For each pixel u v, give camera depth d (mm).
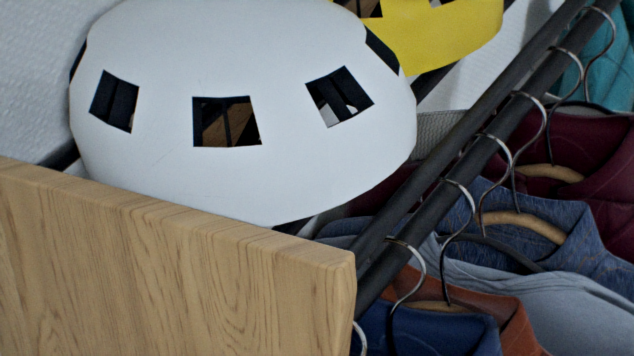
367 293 1103
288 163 1003
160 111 1016
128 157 1038
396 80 1043
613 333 1271
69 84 1095
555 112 1443
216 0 1058
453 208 1417
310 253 955
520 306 1230
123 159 1043
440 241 1346
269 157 1001
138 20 1056
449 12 1165
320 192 1016
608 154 1432
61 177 1054
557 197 1433
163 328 1062
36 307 1128
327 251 956
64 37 1173
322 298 960
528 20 2082
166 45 1026
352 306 973
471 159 1240
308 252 956
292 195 1013
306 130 999
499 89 1174
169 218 1001
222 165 1007
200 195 1020
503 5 1299
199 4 1055
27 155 1164
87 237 1051
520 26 2059
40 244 1084
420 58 1173
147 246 1023
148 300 1053
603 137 1425
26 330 1151
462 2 1168
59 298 1107
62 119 1194
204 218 998
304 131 999
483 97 1163
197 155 1009
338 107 1016
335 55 1020
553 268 1386
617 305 1303
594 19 1435
